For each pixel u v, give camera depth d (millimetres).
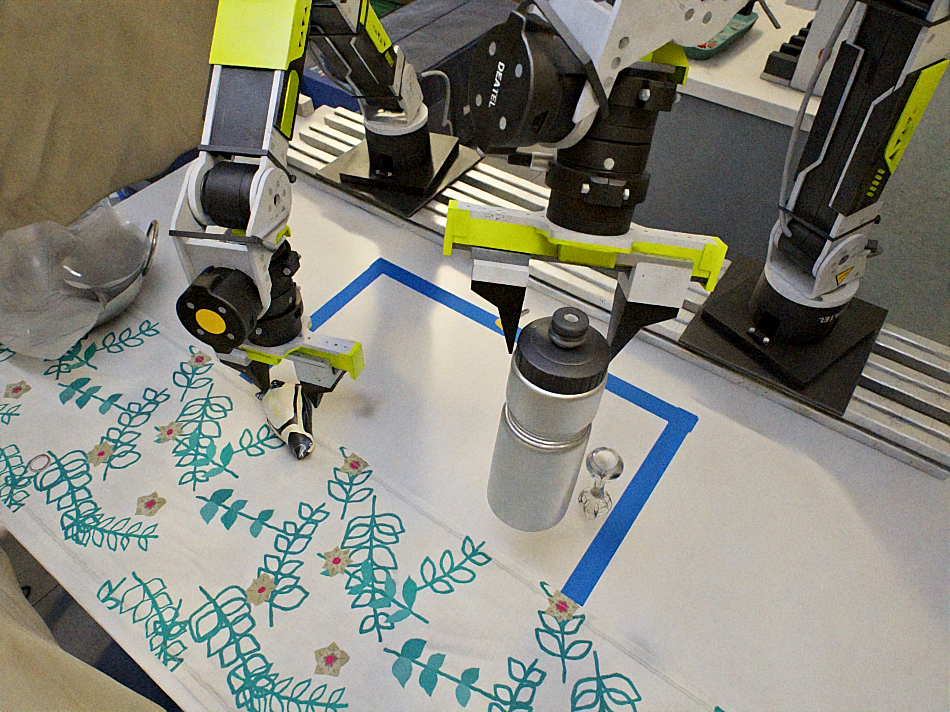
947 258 905
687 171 1228
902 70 476
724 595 598
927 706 536
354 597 602
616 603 595
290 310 615
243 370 687
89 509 666
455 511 658
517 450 485
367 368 783
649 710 537
